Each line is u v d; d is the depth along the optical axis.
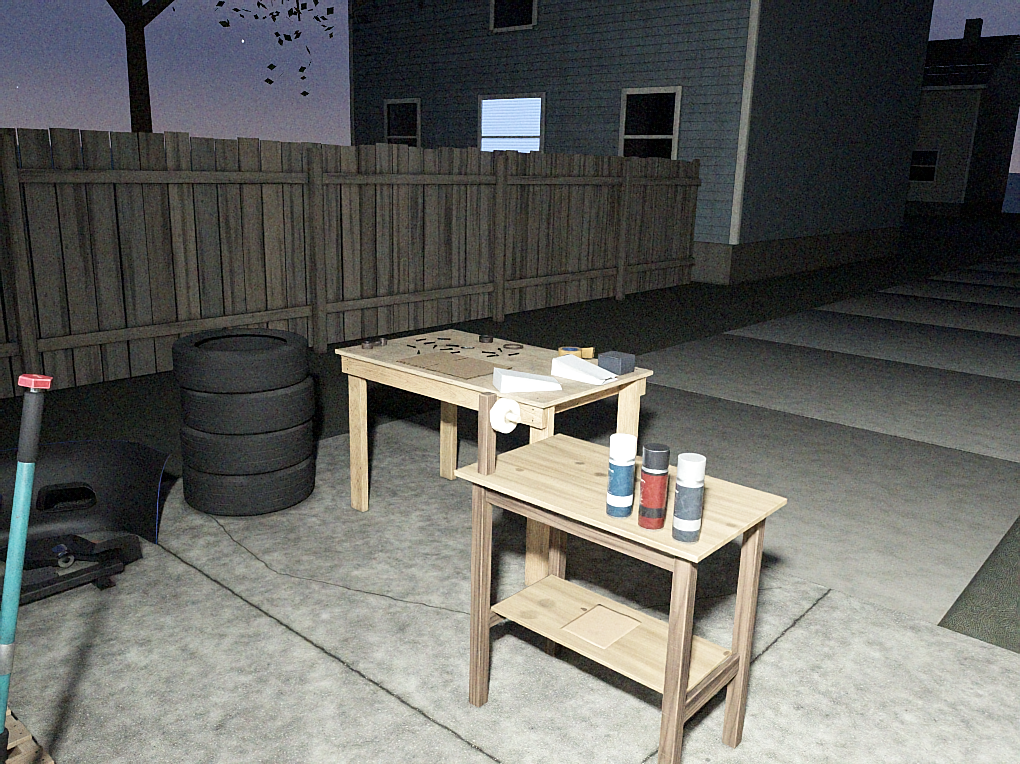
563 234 10.058
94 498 3.738
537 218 9.638
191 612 3.124
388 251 8.060
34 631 2.972
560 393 3.239
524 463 2.524
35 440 1.543
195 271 6.617
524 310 9.764
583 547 3.750
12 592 1.563
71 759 2.349
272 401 3.883
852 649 3.003
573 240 10.233
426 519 3.998
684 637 2.060
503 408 2.313
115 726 2.490
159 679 2.719
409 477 4.527
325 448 4.946
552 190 9.750
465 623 3.102
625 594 3.346
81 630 2.986
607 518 2.144
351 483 4.079
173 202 6.381
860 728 2.575
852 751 2.471
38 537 3.679
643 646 2.402
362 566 3.516
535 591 2.696
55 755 2.363
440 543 3.750
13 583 1.562
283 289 7.256
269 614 3.126
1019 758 2.461
